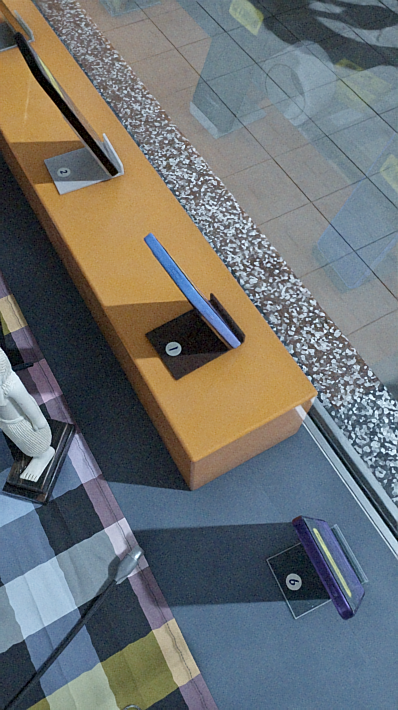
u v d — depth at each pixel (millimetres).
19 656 502
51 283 700
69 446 593
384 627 519
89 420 613
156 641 509
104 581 533
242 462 585
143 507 568
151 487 578
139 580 534
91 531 555
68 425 579
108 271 575
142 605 524
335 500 575
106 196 625
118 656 503
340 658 506
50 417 613
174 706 485
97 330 668
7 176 788
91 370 642
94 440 602
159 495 574
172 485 580
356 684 496
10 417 454
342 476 592
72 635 506
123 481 581
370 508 577
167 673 493
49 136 671
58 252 699
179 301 559
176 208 618
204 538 555
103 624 515
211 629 516
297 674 499
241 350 533
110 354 653
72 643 508
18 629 512
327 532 509
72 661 501
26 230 741
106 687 491
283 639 512
